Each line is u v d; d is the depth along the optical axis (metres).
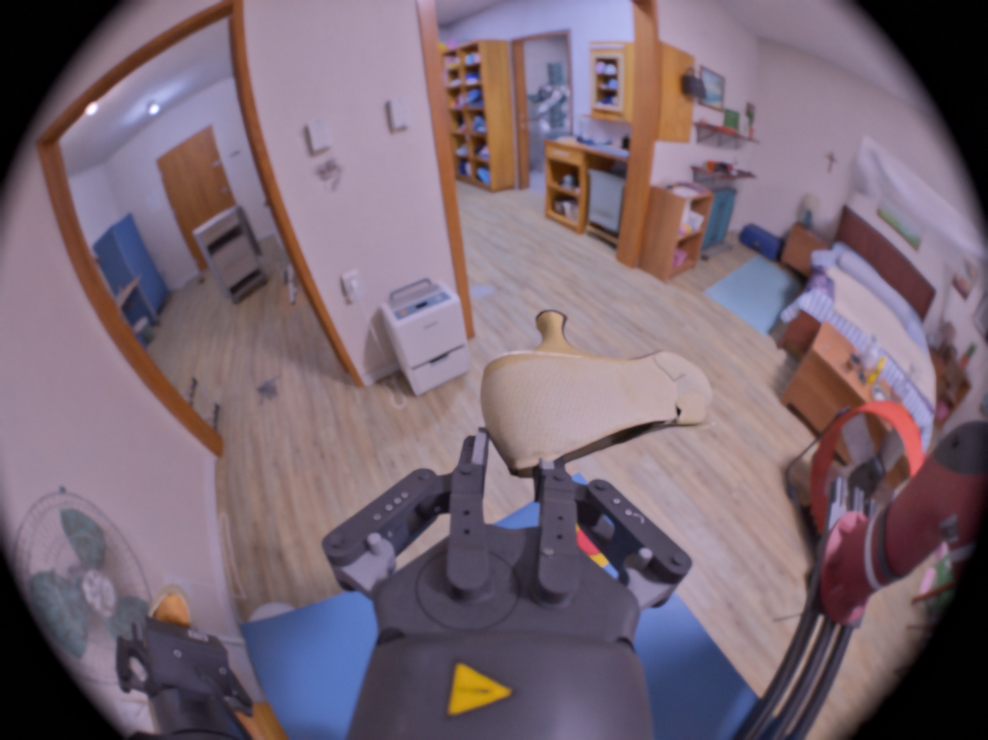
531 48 3.890
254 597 0.960
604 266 2.484
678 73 1.348
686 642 0.265
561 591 0.076
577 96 2.409
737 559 0.951
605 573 0.089
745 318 1.952
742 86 1.643
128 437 0.770
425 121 1.076
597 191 2.458
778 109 1.681
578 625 0.072
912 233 0.784
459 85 3.222
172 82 1.104
